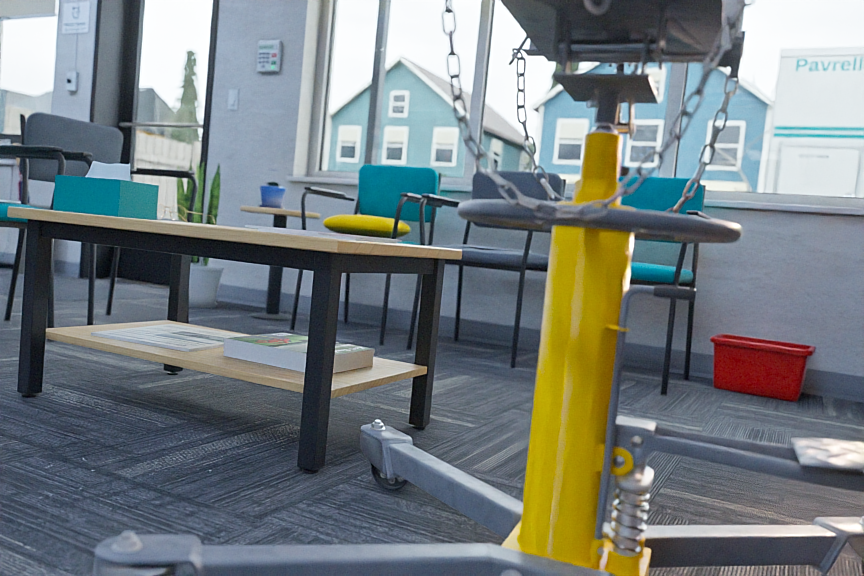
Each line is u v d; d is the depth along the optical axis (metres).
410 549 0.875
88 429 1.566
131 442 1.506
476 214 0.848
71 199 1.751
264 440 1.610
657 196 3.060
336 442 1.648
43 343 1.783
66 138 2.982
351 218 3.332
